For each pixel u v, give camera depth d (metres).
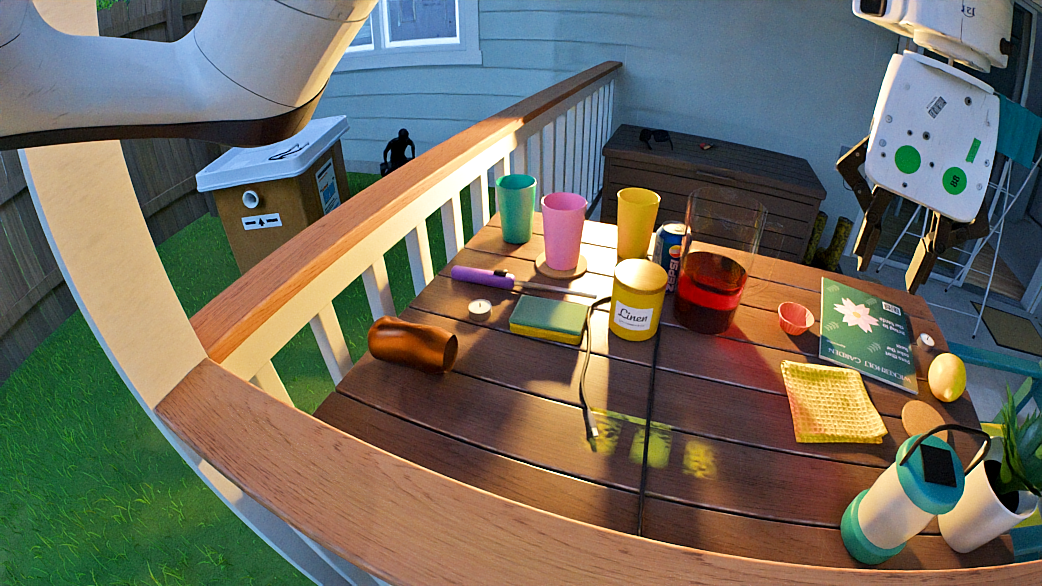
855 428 0.495
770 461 0.477
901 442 0.470
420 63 2.566
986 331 1.686
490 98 2.586
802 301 0.745
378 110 2.887
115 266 0.252
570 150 1.703
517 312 0.672
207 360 0.360
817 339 0.658
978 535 0.278
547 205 0.786
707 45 1.983
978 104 0.164
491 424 0.537
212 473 0.380
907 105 0.203
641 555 0.238
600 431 0.529
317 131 2.238
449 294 0.756
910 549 0.339
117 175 0.236
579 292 0.737
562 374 0.608
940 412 0.499
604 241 0.908
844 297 0.745
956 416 0.486
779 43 1.829
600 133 2.147
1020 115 1.004
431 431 0.525
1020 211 3.137
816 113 1.955
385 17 2.487
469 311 0.701
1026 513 0.227
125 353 0.270
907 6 0.172
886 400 0.536
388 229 0.691
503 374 0.607
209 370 0.350
